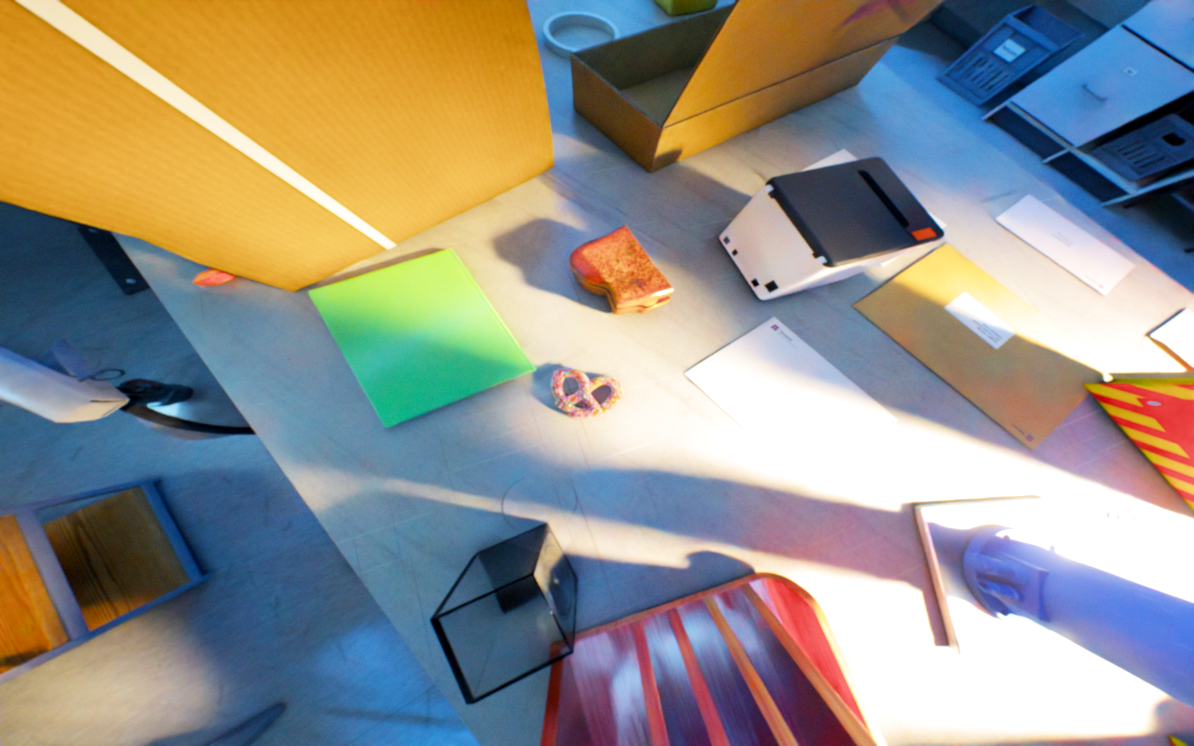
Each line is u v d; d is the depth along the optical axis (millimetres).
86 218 179
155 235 206
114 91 147
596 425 304
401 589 256
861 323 362
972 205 427
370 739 790
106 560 788
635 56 382
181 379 420
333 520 264
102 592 770
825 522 300
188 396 412
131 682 778
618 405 311
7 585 618
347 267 324
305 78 182
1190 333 393
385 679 824
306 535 891
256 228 238
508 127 292
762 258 317
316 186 237
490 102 261
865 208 265
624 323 335
